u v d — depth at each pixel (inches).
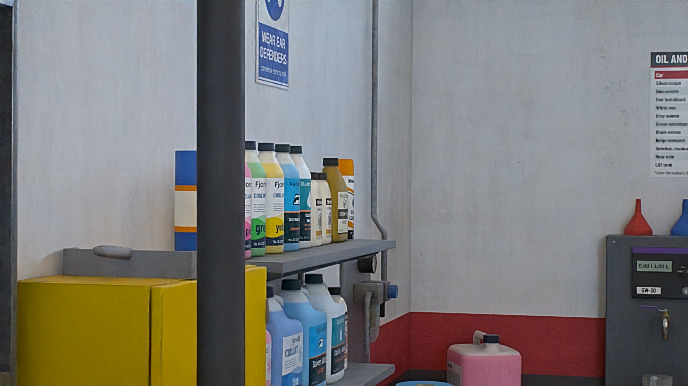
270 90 139.45
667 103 203.98
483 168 211.42
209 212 77.56
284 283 128.65
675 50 203.73
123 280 86.84
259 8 134.93
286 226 124.43
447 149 212.88
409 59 211.79
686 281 196.90
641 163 205.16
